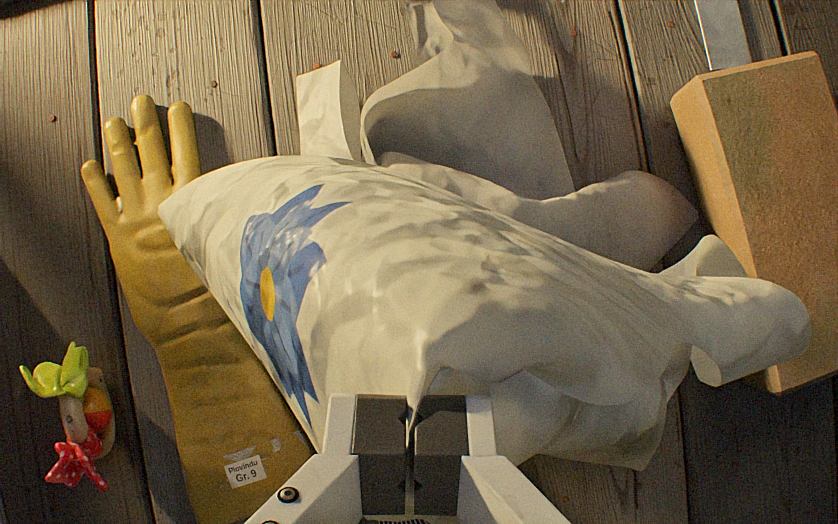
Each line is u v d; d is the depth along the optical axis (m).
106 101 0.564
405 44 0.559
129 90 0.564
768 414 0.547
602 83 0.555
